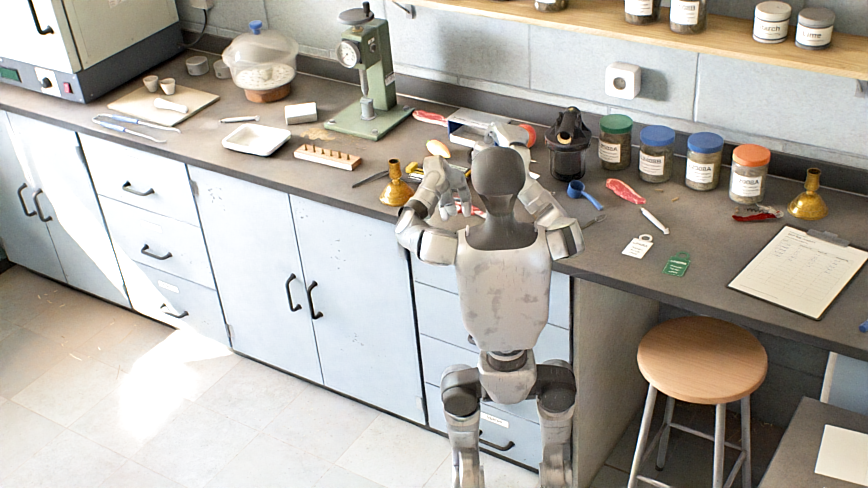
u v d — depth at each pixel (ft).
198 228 10.756
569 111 8.971
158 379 11.869
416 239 7.388
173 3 11.694
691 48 8.053
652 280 7.862
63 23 10.514
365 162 9.681
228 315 11.343
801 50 7.802
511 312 7.362
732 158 9.074
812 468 6.901
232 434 11.039
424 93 10.611
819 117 8.497
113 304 13.109
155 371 11.990
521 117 10.097
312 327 10.596
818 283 7.658
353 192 9.252
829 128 8.502
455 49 10.163
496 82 10.109
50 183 11.884
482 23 9.819
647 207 8.694
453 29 10.044
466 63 10.183
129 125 10.685
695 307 7.643
